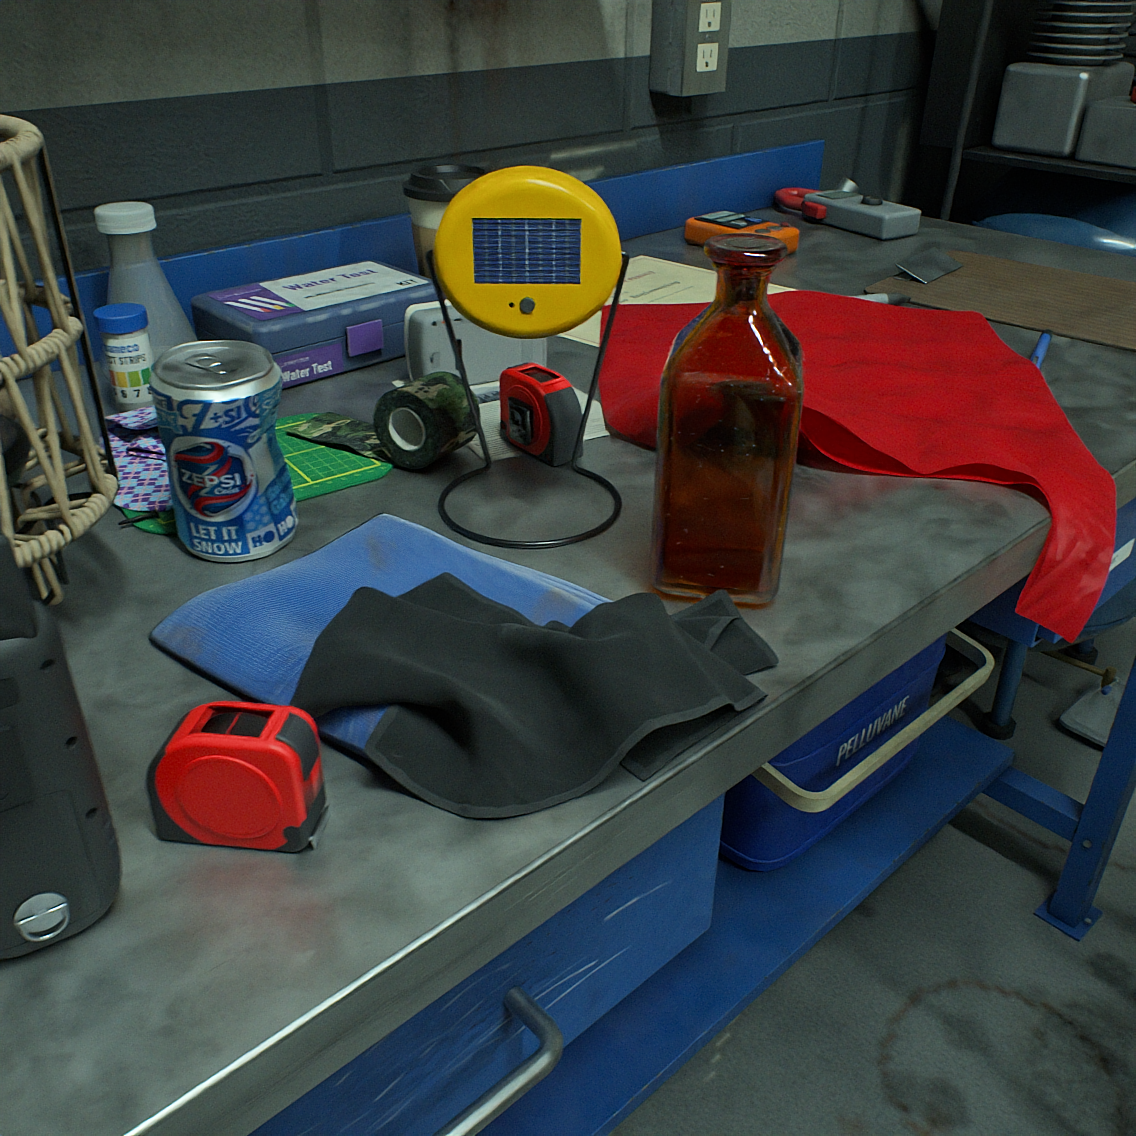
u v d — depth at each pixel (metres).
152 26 0.865
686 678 0.484
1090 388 0.884
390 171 1.064
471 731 0.457
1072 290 1.118
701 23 1.198
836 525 0.676
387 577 0.605
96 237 0.898
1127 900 1.577
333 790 0.464
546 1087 1.094
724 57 1.244
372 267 0.978
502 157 1.151
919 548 0.651
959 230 1.356
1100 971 1.469
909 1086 1.320
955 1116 1.287
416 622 0.515
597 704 0.469
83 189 0.877
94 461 0.525
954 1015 1.407
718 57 1.238
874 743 1.372
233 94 0.930
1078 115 1.442
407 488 0.716
